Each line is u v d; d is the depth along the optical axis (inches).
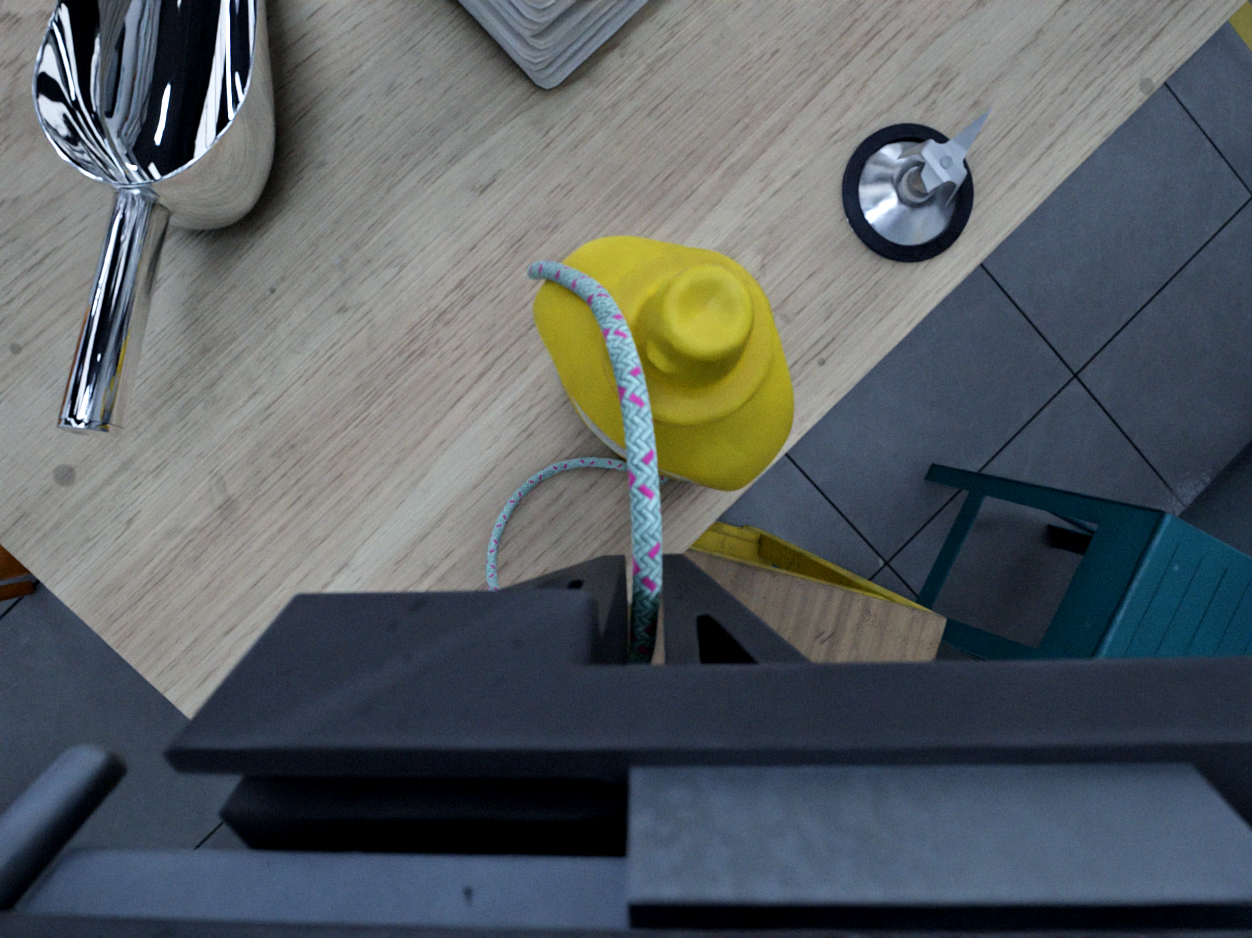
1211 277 44.08
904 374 42.51
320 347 10.64
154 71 9.85
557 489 11.09
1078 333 43.43
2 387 10.25
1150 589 25.49
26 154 10.11
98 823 39.46
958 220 11.35
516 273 10.86
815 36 11.10
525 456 11.01
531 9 8.80
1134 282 43.61
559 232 10.89
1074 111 11.56
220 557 10.66
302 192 10.50
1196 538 25.57
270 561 10.73
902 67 11.26
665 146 10.97
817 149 11.20
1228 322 44.35
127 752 39.41
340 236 10.59
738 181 11.10
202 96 10.22
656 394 4.41
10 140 10.08
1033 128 11.51
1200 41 11.71
